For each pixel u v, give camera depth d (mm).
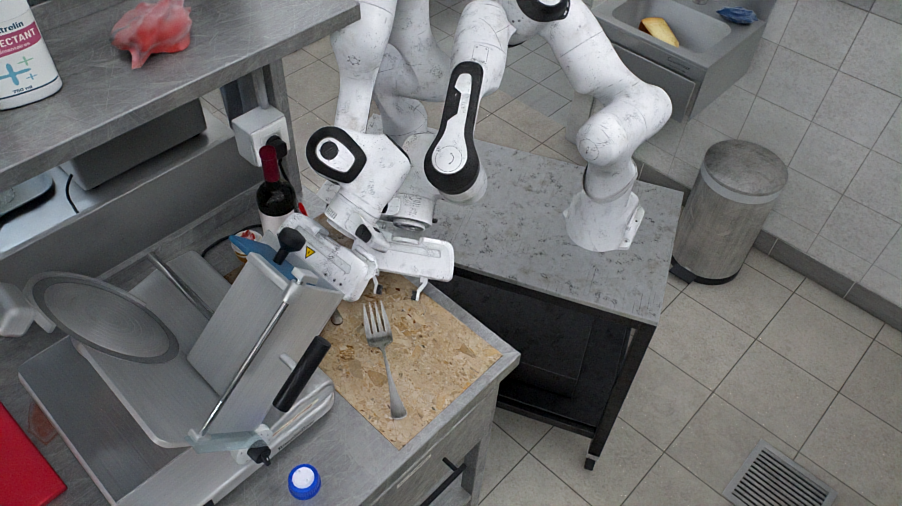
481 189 1355
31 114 929
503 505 2081
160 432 978
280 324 1017
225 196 1609
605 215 1659
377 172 1232
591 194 1638
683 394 2347
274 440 1179
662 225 1796
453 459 1418
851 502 2115
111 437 1172
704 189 2432
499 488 2116
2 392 1281
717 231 2473
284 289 996
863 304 2588
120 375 1049
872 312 2579
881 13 2052
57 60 1012
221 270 1485
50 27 1063
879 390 2377
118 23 1031
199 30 1073
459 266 1700
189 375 1176
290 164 1575
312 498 1166
